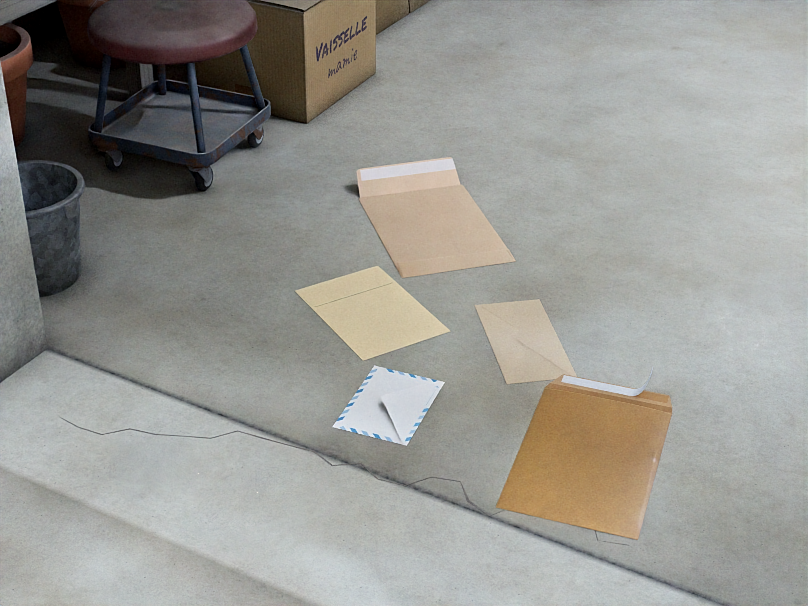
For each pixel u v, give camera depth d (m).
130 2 2.423
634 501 1.750
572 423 1.886
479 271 2.240
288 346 2.048
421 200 2.442
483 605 1.594
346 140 2.656
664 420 1.898
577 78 2.933
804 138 2.691
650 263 2.269
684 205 2.445
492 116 2.760
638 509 1.738
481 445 1.850
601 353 2.041
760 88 2.901
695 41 3.127
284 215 2.395
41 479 1.778
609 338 2.076
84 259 2.259
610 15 3.264
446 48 3.070
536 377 1.985
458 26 3.188
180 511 1.728
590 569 1.647
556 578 1.633
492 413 1.911
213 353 2.029
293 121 2.728
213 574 1.632
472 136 2.679
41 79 2.897
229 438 1.856
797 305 2.163
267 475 1.791
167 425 1.879
